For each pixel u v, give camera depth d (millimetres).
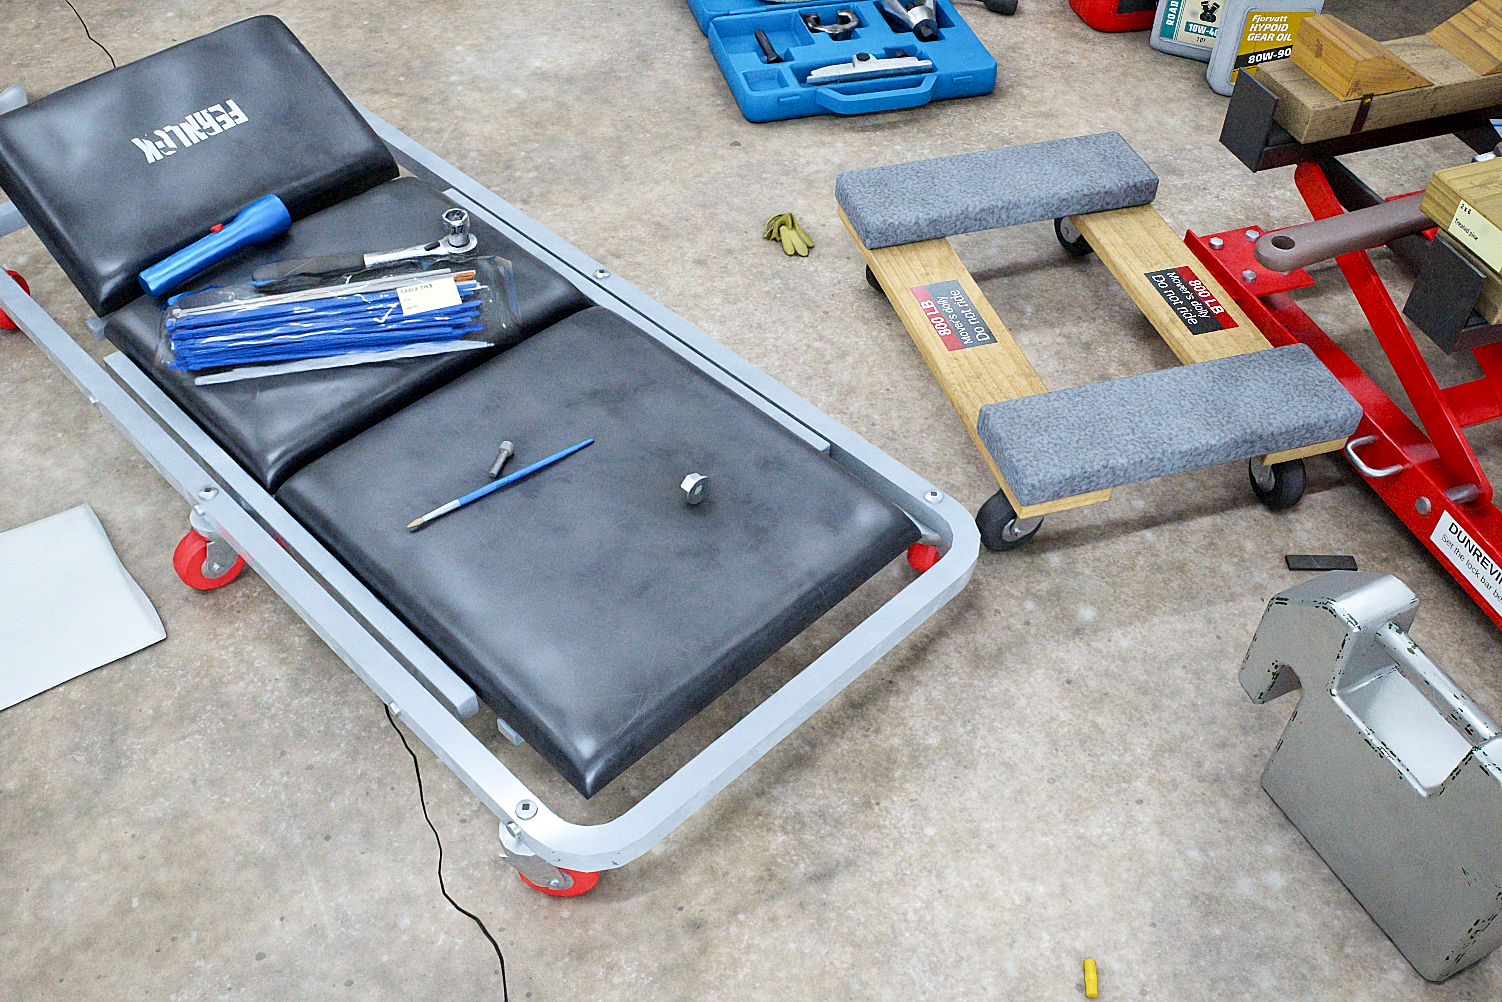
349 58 1865
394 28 1923
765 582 1075
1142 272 1400
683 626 1040
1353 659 970
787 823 1074
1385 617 955
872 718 1142
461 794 1087
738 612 1054
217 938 1001
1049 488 1161
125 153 1353
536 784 1095
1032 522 1240
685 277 1542
